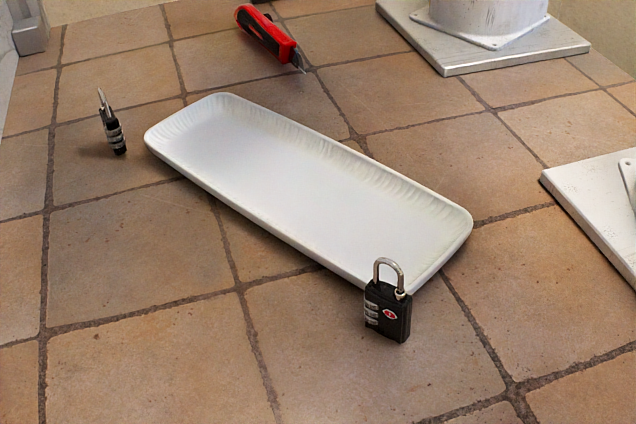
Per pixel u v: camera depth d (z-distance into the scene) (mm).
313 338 390
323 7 774
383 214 464
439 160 520
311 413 349
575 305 396
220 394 361
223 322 403
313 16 754
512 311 396
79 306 418
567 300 399
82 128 590
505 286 412
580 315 389
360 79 628
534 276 417
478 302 403
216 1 812
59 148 567
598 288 405
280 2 794
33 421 350
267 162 519
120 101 624
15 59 710
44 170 542
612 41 1517
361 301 410
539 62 645
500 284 414
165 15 788
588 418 333
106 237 470
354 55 669
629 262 404
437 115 572
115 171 533
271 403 355
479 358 370
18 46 718
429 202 461
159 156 523
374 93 606
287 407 353
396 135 550
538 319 389
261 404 355
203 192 504
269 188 494
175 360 381
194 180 494
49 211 497
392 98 598
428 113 575
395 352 378
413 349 379
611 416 333
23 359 385
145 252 455
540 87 605
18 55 729
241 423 346
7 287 434
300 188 492
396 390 358
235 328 399
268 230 450
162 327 401
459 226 443
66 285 433
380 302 365
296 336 391
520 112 571
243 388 364
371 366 371
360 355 378
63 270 445
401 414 345
